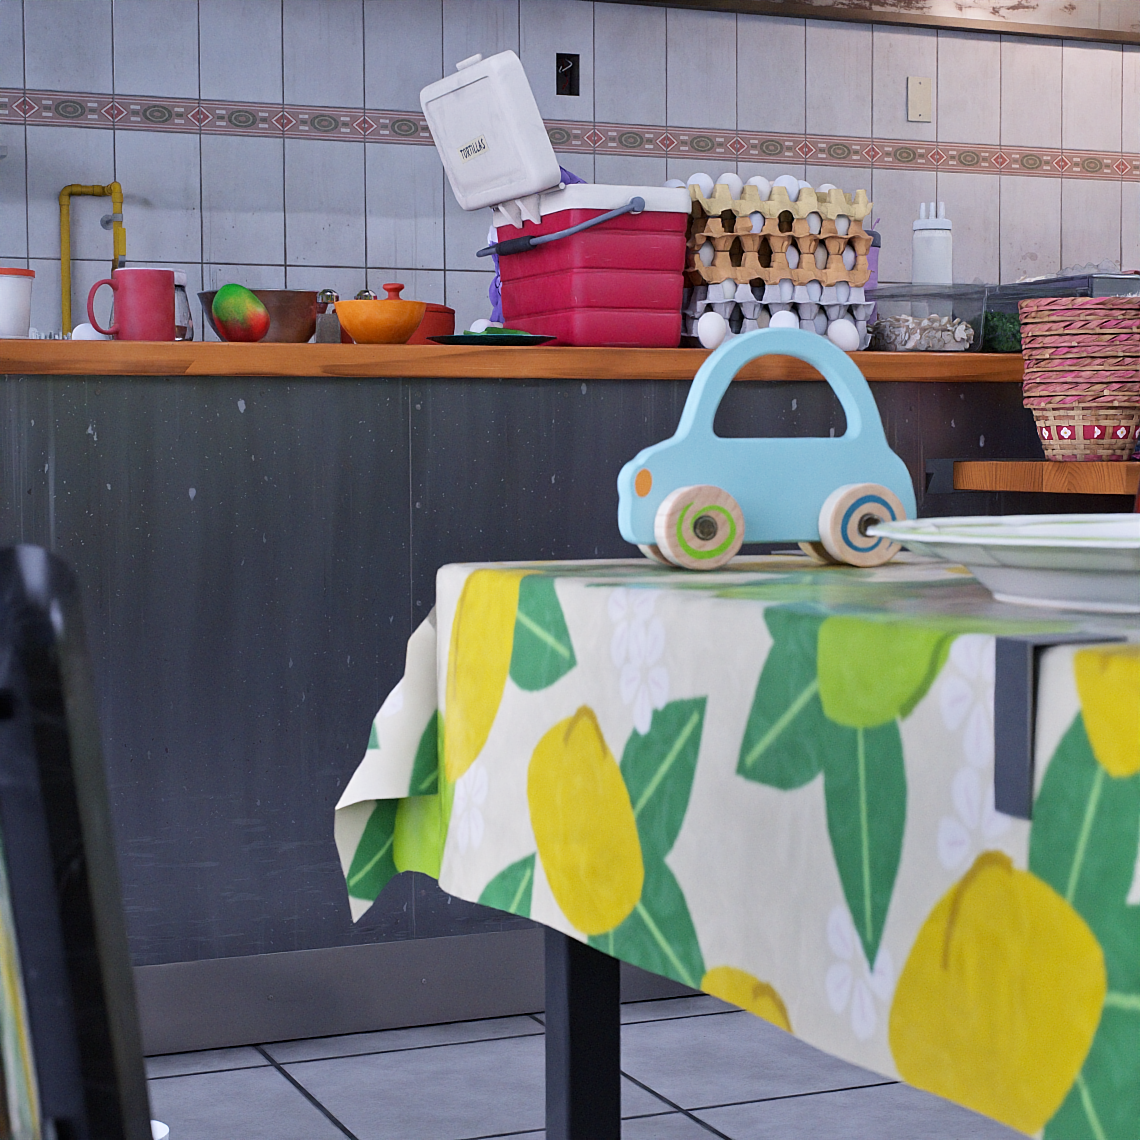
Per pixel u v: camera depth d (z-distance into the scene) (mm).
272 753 2994
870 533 816
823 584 924
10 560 500
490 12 5415
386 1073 2869
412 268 5369
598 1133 1084
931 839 688
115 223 4966
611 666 909
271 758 2994
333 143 5276
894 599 831
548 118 5488
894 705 708
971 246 5982
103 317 5083
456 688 1073
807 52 5759
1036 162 6050
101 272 5077
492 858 1016
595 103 5534
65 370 2834
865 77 5830
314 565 3005
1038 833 633
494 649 1028
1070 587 761
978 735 664
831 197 3363
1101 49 6115
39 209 5016
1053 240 6083
